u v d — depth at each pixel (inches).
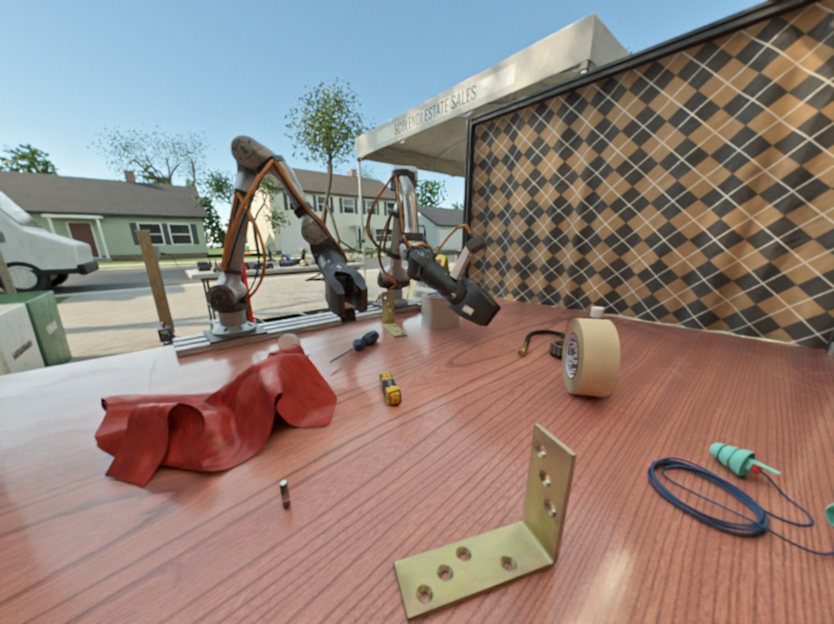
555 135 42.34
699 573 9.39
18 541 10.65
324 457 14.63
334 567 9.68
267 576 9.44
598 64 78.72
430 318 35.71
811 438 15.60
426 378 22.90
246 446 15.02
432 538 10.59
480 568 9.41
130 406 16.02
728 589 8.95
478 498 12.20
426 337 32.62
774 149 28.46
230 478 13.39
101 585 9.25
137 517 11.53
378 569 9.61
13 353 69.75
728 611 8.42
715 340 30.61
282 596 8.90
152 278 115.84
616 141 37.06
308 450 15.13
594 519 11.23
